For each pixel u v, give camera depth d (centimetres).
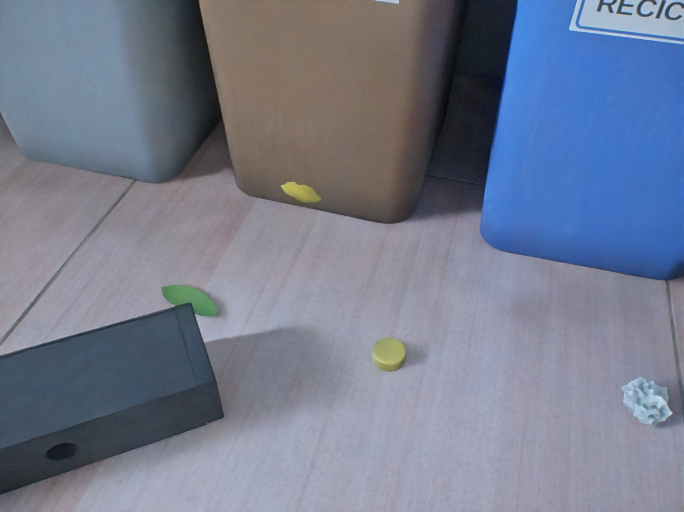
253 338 58.1
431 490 48.1
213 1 55.8
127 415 46.7
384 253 66.4
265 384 54.6
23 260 64.7
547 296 62.5
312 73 58.1
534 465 49.7
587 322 60.2
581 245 63.2
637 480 48.9
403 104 57.8
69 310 60.1
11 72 67.0
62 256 65.2
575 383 55.2
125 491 47.5
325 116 61.2
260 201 72.2
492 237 65.9
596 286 63.6
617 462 50.0
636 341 58.7
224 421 51.9
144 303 60.9
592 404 53.7
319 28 54.7
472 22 89.2
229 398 53.5
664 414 51.6
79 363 48.9
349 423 52.0
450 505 47.2
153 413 47.7
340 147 63.4
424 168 68.7
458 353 57.3
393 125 59.7
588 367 56.5
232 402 53.2
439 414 52.8
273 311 60.5
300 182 68.4
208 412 50.5
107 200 71.7
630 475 49.2
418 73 55.4
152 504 46.9
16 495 47.2
